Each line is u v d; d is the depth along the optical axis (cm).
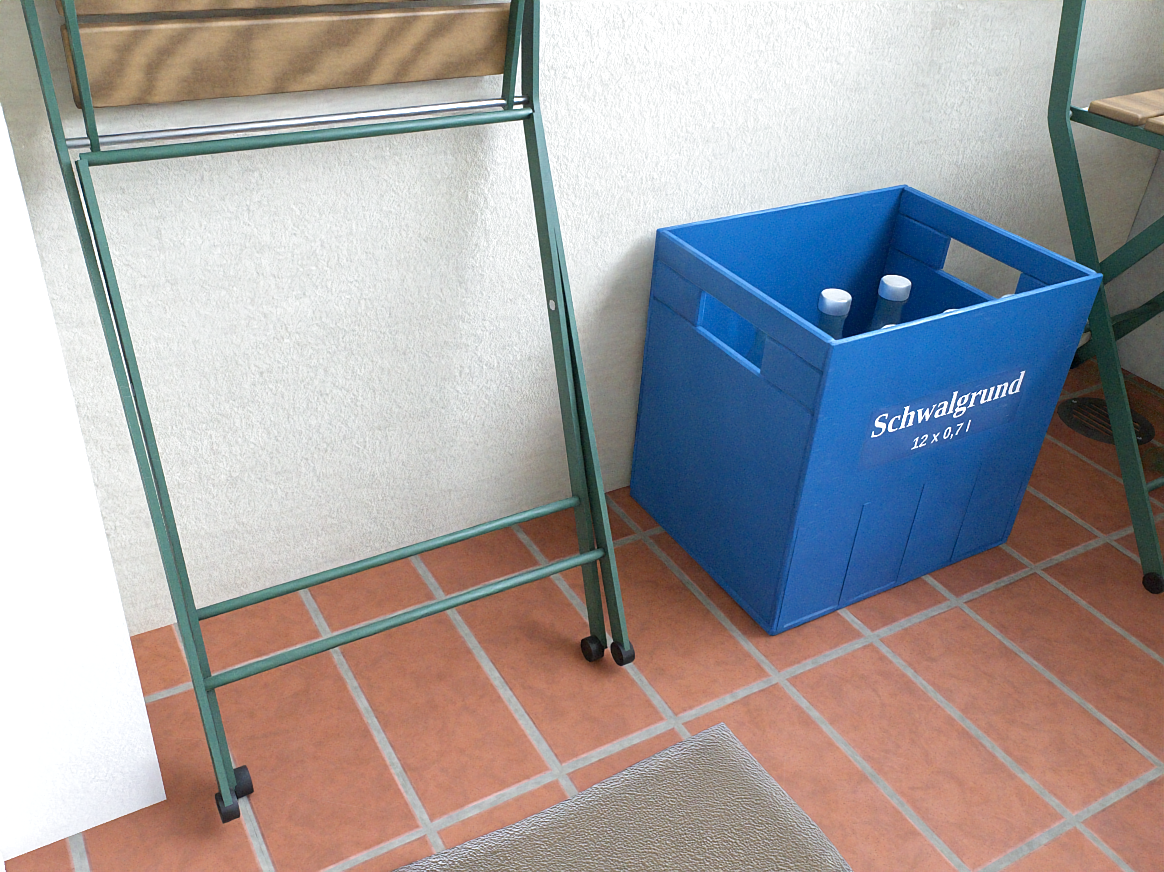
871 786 95.7
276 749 95.2
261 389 99.1
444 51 88.2
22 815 83.5
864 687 105.7
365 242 96.9
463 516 120.2
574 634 109.4
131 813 89.0
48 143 79.8
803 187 121.3
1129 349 163.8
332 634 107.4
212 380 96.1
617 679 104.6
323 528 111.0
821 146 119.5
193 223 88.2
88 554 74.9
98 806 86.9
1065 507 133.6
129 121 81.8
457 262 102.9
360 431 107.1
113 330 79.0
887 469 105.7
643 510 127.7
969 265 144.3
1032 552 125.5
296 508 107.9
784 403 99.4
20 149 79.1
